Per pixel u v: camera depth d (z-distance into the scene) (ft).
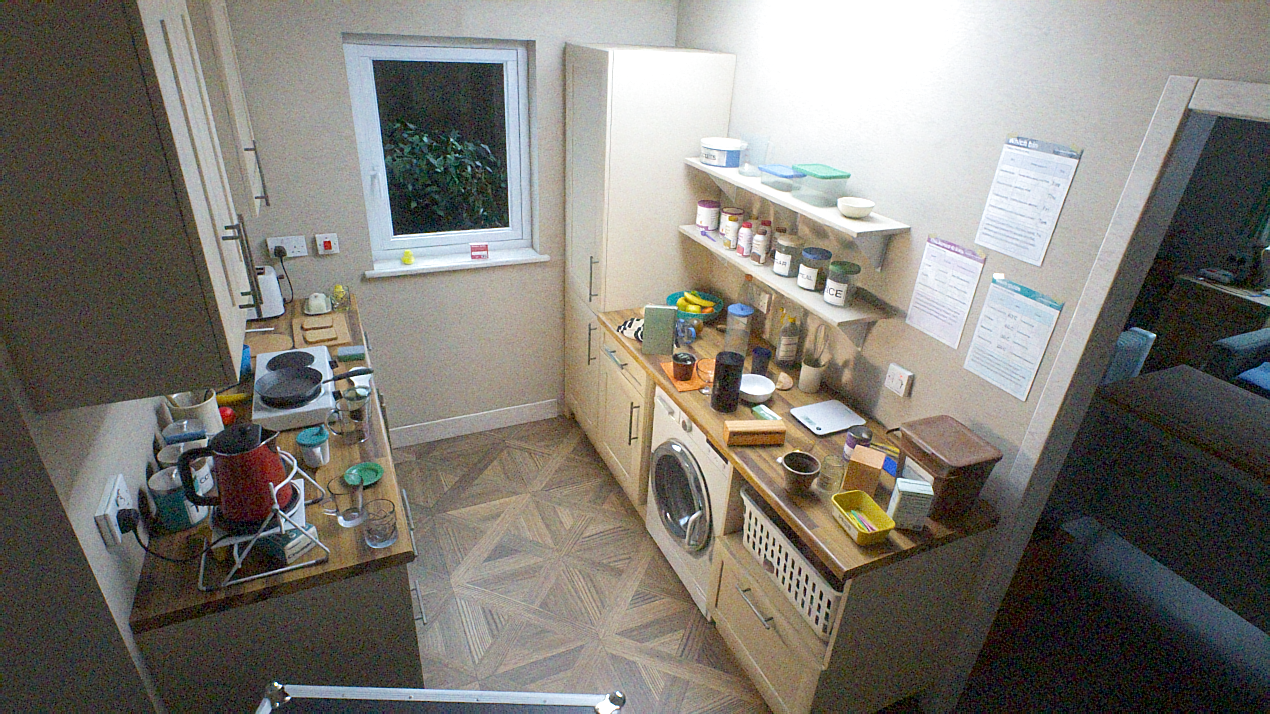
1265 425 8.159
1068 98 5.260
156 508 5.814
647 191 9.489
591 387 11.083
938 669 7.417
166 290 3.931
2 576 4.114
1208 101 4.414
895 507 6.024
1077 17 5.109
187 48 4.751
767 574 7.258
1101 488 9.912
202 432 5.217
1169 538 9.174
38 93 3.309
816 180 8.062
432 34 9.082
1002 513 6.351
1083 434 9.030
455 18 9.112
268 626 5.291
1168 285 15.834
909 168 6.772
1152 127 4.729
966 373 6.529
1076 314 5.420
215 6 6.824
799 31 7.929
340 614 5.536
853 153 7.441
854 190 7.515
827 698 6.568
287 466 6.421
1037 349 5.813
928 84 6.413
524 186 11.009
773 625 6.908
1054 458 5.999
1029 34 5.461
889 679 6.984
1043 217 5.583
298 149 9.027
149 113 3.527
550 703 4.951
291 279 9.736
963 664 7.296
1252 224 14.692
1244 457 7.497
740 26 8.956
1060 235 5.484
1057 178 5.428
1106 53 4.965
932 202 6.581
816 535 5.976
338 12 8.528
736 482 7.429
